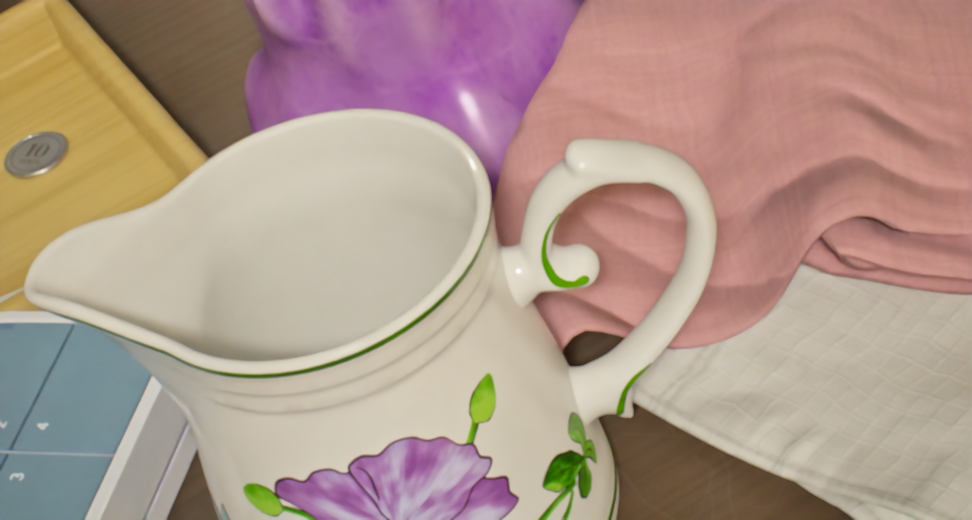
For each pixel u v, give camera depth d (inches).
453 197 19.40
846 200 20.31
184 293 19.50
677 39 23.15
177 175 24.95
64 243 18.82
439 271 20.65
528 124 22.53
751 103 21.95
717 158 22.11
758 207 21.35
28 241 24.83
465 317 18.17
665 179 18.50
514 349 18.81
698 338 21.08
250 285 20.24
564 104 22.60
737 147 21.88
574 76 22.79
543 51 23.48
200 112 26.03
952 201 20.70
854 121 21.05
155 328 19.28
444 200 19.59
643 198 22.15
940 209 20.60
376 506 18.47
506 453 18.81
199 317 19.68
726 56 22.76
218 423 18.51
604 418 21.23
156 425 21.43
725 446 20.31
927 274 20.37
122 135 25.80
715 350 21.06
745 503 20.12
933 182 20.83
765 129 21.61
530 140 22.40
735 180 21.77
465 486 18.63
